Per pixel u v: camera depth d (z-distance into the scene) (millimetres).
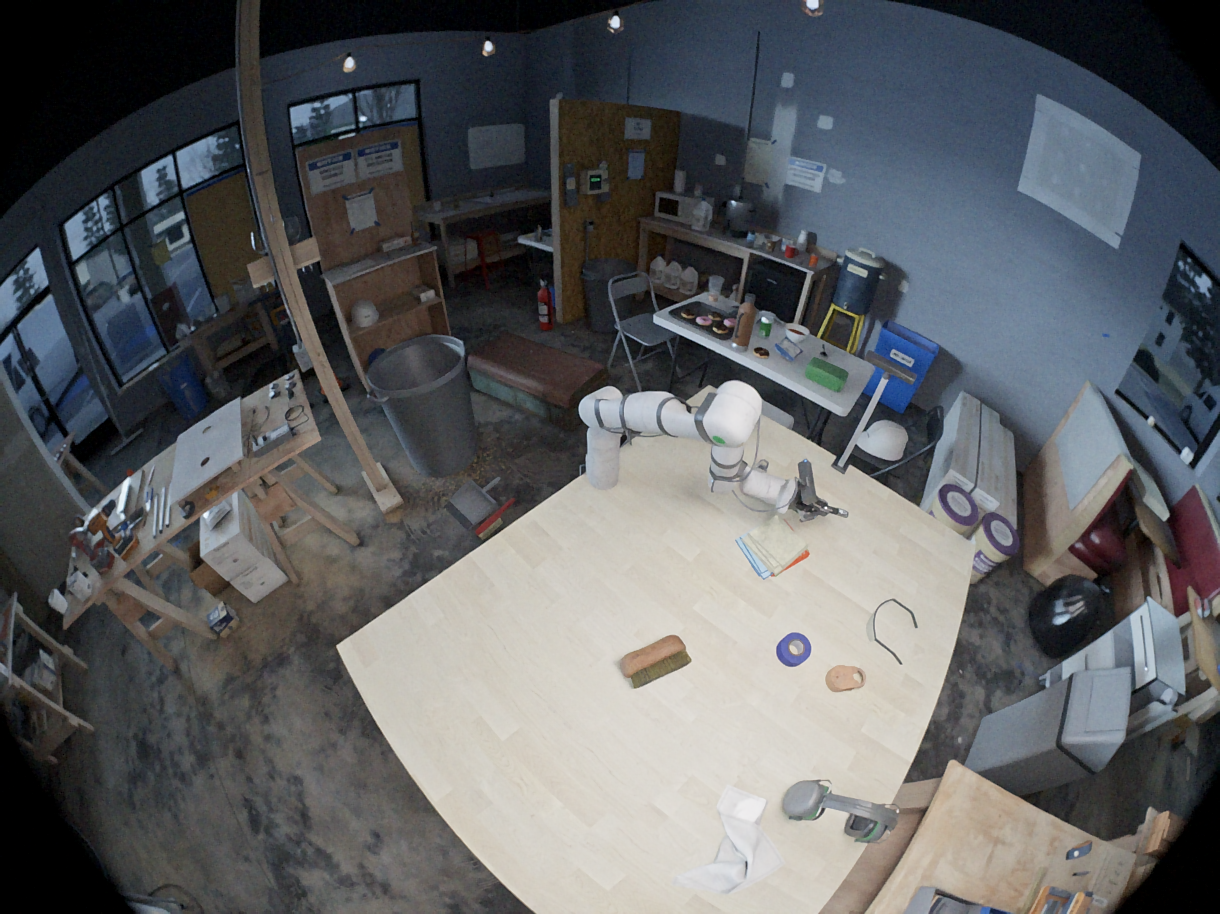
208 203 2270
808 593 956
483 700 730
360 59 2510
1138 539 1488
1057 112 987
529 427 2592
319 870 613
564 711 731
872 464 1828
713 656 837
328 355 3260
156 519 899
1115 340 1403
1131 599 1167
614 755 664
